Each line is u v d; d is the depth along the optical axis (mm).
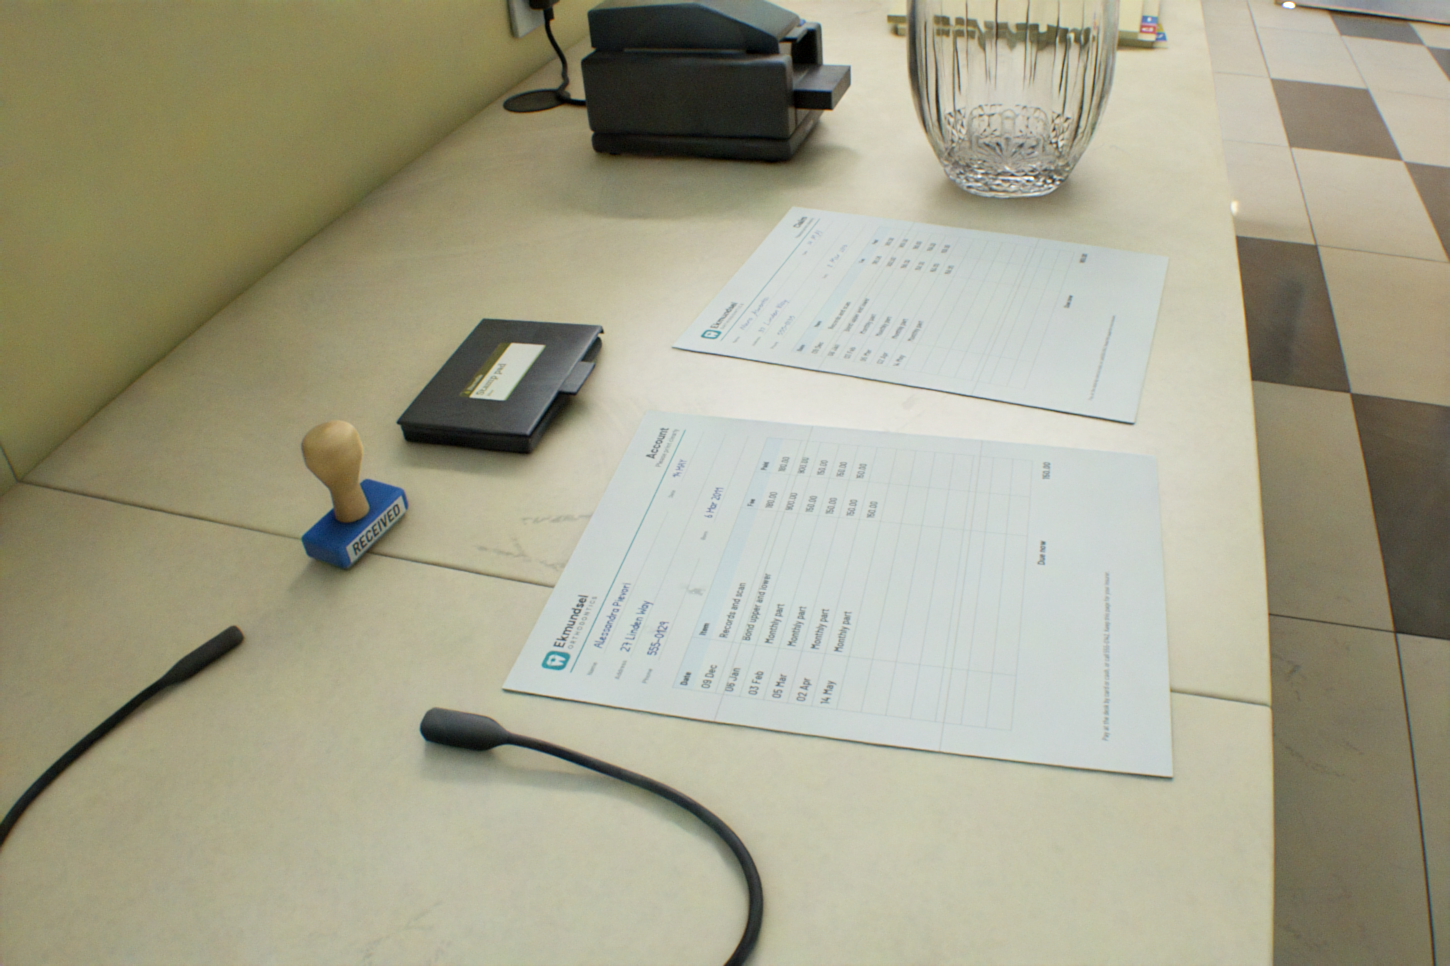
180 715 489
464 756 461
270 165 838
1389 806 1222
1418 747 1282
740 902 398
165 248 748
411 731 474
